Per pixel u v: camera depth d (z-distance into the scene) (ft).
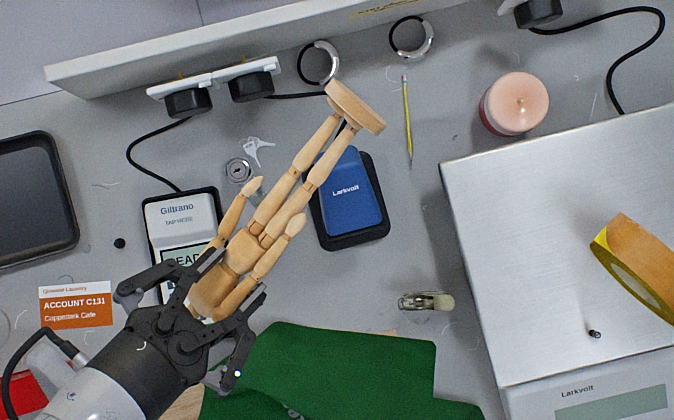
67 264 4.304
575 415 4.099
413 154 4.323
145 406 2.856
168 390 2.912
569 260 3.977
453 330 4.301
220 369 3.061
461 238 3.978
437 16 4.341
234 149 4.321
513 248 3.977
